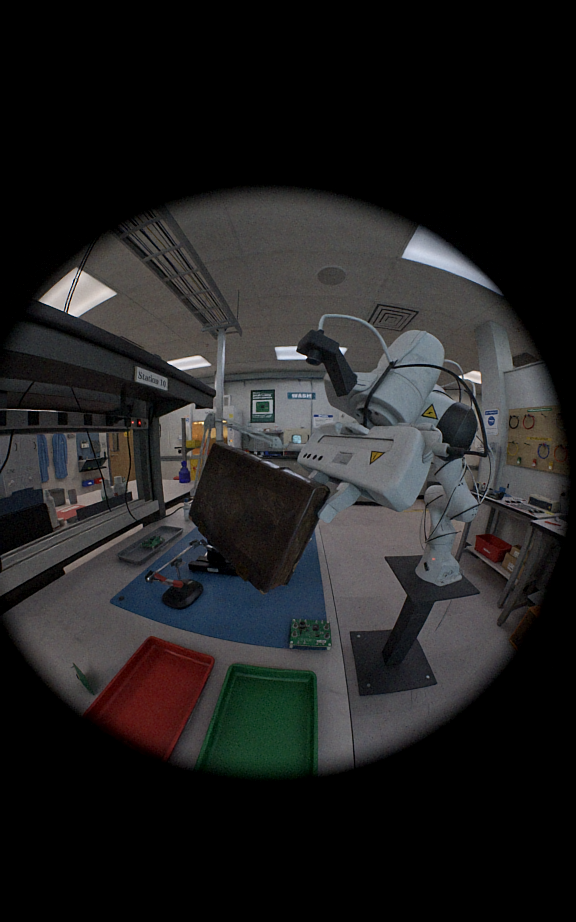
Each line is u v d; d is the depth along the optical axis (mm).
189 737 134
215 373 3923
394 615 1149
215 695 206
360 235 735
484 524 1557
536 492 945
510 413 1196
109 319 1546
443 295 1073
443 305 1208
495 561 1147
